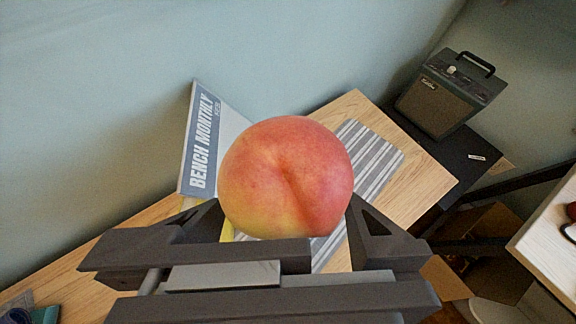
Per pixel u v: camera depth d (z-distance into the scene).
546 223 0.498
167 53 0.278
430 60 0.732
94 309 0.388
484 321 1.007
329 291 0.062
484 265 0.997
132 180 0.420
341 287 0.063
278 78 0.448
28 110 0.237
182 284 0.068
